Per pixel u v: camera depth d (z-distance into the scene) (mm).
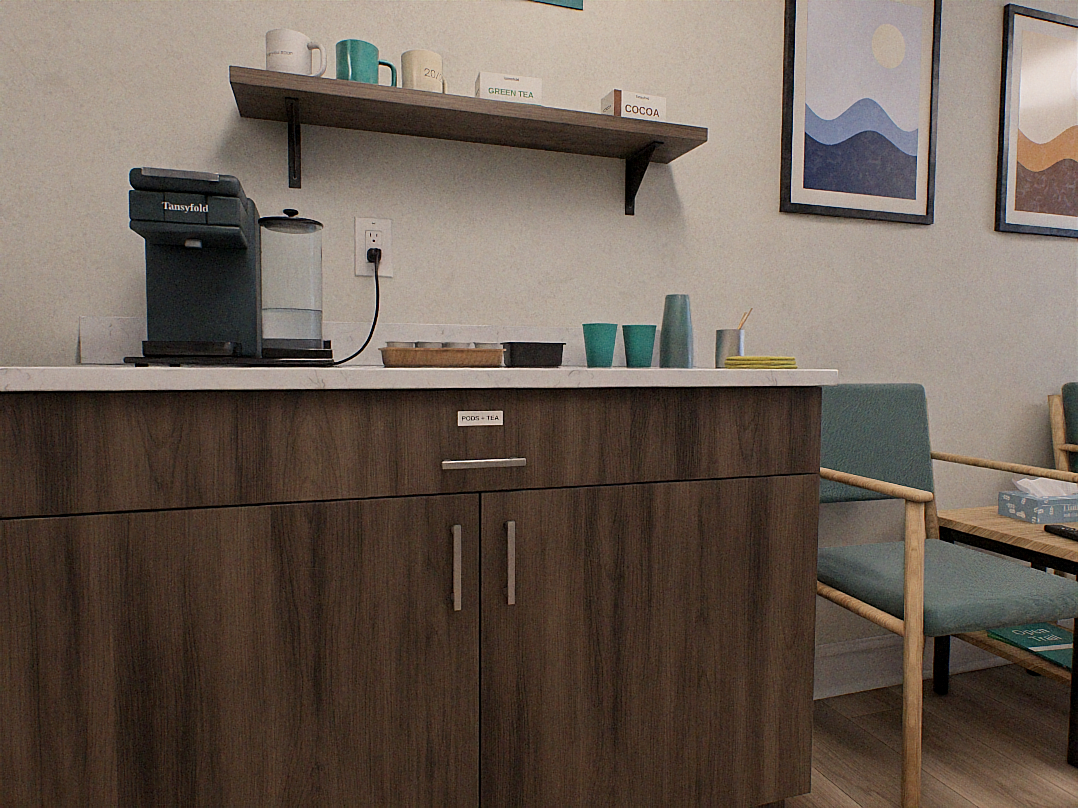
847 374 1852
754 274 1742
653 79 1624
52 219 1258
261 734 965
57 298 1267
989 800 1421
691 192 1672
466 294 1510
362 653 1004
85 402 875
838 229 1817
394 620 1016
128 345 1289
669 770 1181
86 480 880
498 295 1533
